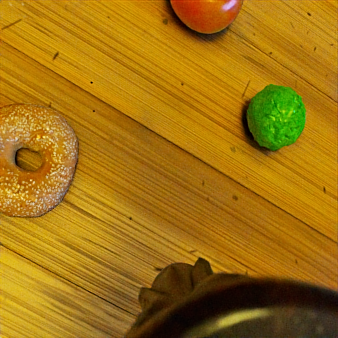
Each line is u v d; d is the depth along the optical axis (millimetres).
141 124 341
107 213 313
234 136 366
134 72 351
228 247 337
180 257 323
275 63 402
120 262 307
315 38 427
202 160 350
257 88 387
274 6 420
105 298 297
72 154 297
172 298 54
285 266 349
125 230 314
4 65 317
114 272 304
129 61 352
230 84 378
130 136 335
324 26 436
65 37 339
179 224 329
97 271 300
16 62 321
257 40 402
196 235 331
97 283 298
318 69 417
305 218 367
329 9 445
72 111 325
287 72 403
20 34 328
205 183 345
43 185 281
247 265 338
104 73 342
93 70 340
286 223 360
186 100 360
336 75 423
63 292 290
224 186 350
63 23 342
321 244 366
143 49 359
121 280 304
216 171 351
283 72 402
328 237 370
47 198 281
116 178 323
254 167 364
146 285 309
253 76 389
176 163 342
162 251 319
